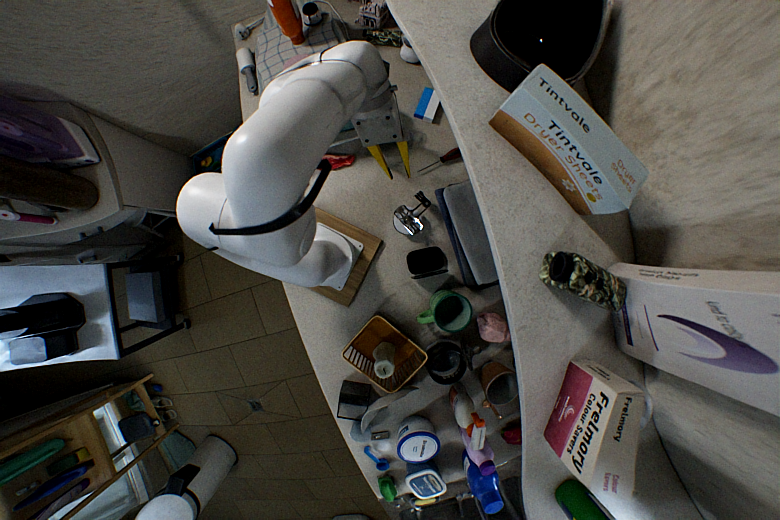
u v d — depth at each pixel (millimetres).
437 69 292
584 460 228
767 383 192
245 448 1776
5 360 933
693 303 188
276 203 211
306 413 1738
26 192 707
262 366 1709
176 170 1333
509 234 309
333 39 614
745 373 195
